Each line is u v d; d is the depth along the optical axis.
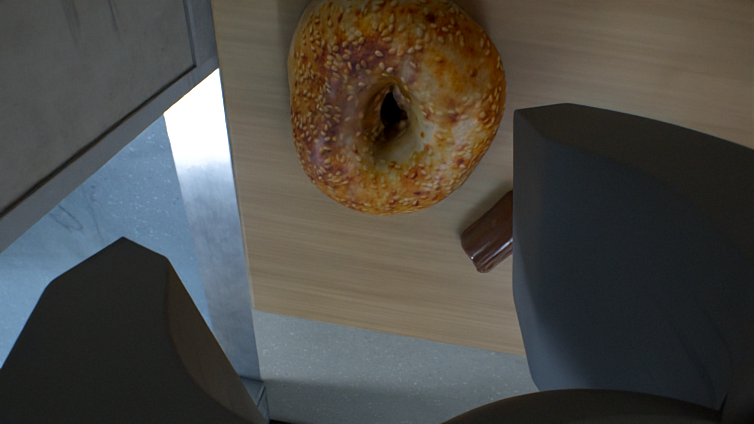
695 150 0.064
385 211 0.200
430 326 0.288
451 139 0.171
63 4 0.557
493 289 0.261
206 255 1.357
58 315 0.065
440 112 0.164
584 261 0.081
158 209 1.271
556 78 0.185
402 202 0.193
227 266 1.373
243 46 0.195
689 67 0.175
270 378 1.715
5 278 1.574
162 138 1.125
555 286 0.094
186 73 0.860
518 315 0.132
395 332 0.296
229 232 1.286
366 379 1.630
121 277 0.069
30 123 0.538
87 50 0.610
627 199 0.066
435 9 0.150
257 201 0.246
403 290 0.272
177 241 1.338
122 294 0.064
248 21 0.188
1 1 0.475
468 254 0.231
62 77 0.575
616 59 0.178
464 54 0.153
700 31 0.167
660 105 0.186
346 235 0.252
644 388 0.073
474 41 0.154
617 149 0.069
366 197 0.195
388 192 0.191
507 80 0.189
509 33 0.177
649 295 0.066
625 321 0.075
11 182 0.525
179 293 0.067
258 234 0.261
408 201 0.192
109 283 0.069
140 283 0.065
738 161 0.059
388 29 0.150
